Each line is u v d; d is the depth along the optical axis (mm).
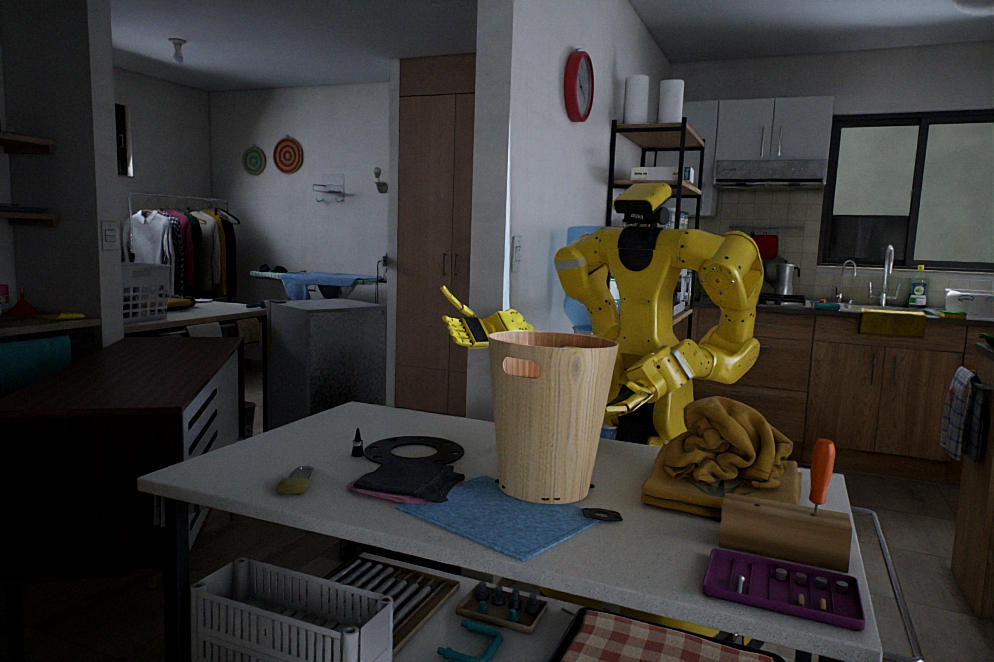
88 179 2830
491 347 1320
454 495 1325
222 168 6128
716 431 1359
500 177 2182
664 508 1308
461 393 4749
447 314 4728
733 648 1560
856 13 3493
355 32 4096
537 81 2347
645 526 1223
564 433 1267
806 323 3871
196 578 2501
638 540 1165
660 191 1779
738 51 4234
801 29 3771
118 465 1788
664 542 1161
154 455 1804
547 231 2570
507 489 1331
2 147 2978
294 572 1496
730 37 3951
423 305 4795
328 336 3560
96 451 1772
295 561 2648
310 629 1302
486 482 1400
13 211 2771
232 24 4034
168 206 5796
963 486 2697
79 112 2809
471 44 4263
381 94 5428
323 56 4693
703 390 4128
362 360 3716
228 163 6096
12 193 3018
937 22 3605
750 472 1328
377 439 1676
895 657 942
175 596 1419
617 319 2024
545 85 2422
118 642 2113
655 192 1774
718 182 4149
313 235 5822
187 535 1426
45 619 2225
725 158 4172
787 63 4294
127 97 5374
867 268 4228
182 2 3674
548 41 2414
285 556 2685
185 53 4765
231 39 4359
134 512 1812
